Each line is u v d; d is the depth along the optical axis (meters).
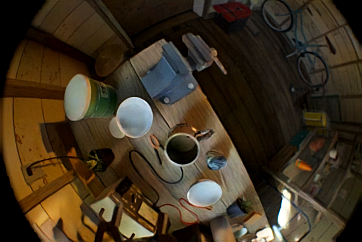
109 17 0.507
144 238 0.324
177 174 0.374
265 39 1.172
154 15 0.921
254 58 1.199
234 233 0.393
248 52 1.189
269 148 1.313
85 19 0.345
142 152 0.363
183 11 1.056
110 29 0.643
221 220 0.374
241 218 0.412
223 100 1.235
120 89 0.342
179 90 0.334
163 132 0.360
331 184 0.417
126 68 0.335
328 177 0.527
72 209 0.188
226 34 1.158
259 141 1.296
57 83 0.361
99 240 0.056
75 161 0.296
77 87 0.187
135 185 0.374
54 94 0.304
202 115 0.359
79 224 0.165
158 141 0.355
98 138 0.353
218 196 0.331
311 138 0.960
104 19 0.451
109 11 0.511
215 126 0.363
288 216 0.642
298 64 1.125
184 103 0.354
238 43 1.174
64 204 0.167
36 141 0.157
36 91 0.163
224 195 0.390
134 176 0.371
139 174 0.364
